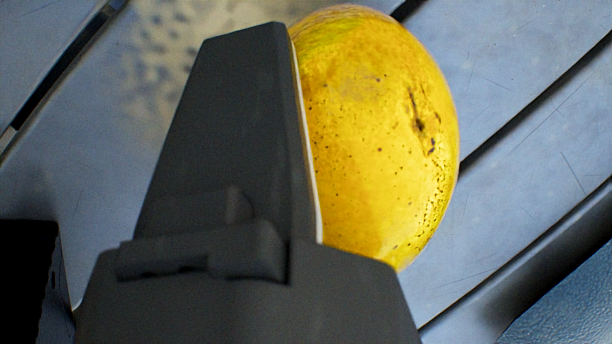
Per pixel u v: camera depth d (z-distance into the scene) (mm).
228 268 69
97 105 164
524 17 174
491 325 262
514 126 201
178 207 84
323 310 72
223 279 71
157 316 70
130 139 173
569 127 203
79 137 168
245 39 119
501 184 212
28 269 161
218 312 68
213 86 112
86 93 161
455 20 171
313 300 72
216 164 98
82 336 72
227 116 105
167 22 154
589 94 196
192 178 98
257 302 68
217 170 97
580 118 202
